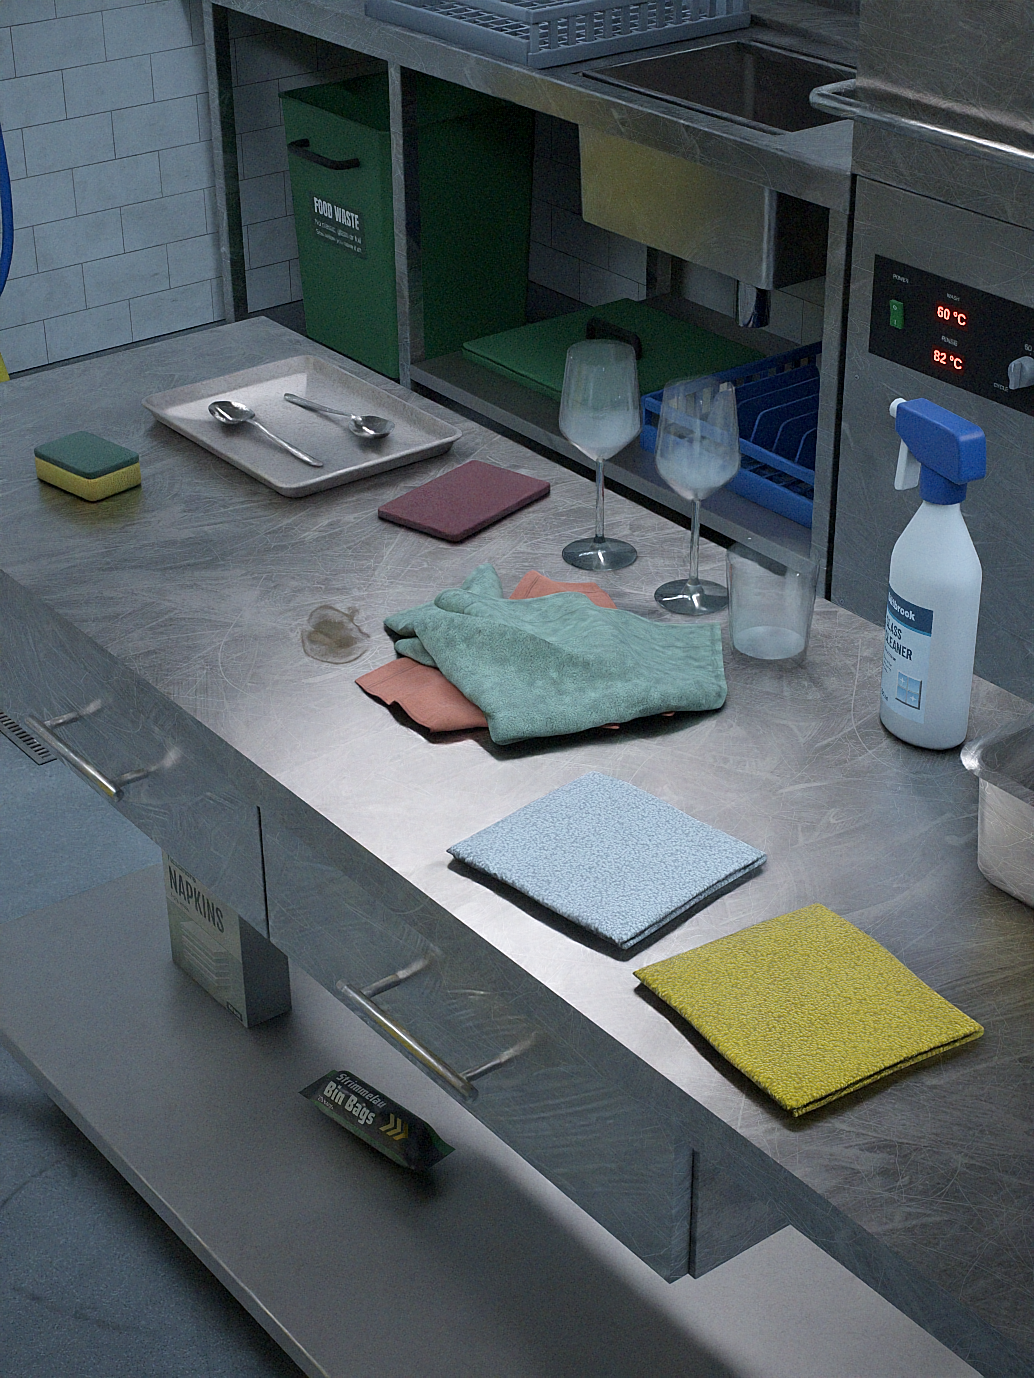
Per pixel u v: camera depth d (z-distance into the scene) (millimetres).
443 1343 2172
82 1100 2491
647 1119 1520
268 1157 2407
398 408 2416
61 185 4644
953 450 1697
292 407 2446
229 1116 2466
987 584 3296
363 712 1877
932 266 3191
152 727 1978
